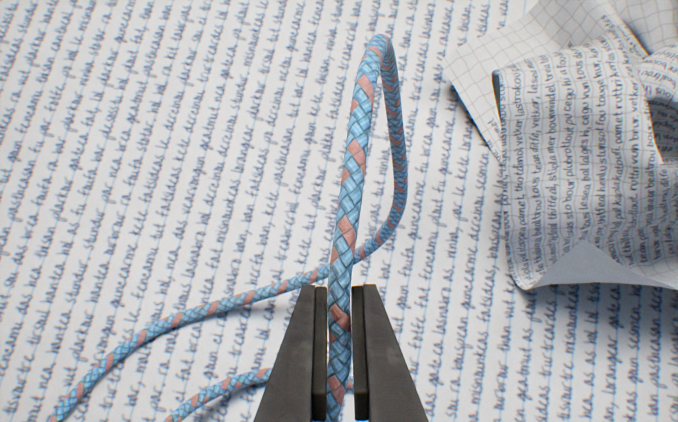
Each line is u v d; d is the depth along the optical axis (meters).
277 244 0.366
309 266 0.363
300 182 0.379
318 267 0.341
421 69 0.407
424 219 0.375
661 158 0.336
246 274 0.360
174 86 0.396
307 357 0.162
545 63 0.339
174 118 0.389
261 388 0.341
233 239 0.366
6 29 0.403
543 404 0.344
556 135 0.342
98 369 0.336
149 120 0.388
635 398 0.347
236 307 0.350
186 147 0.383
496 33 0.403
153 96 0.393
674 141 0.368
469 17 0.421
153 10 0.412
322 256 0.365
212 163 0.380
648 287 0.367
